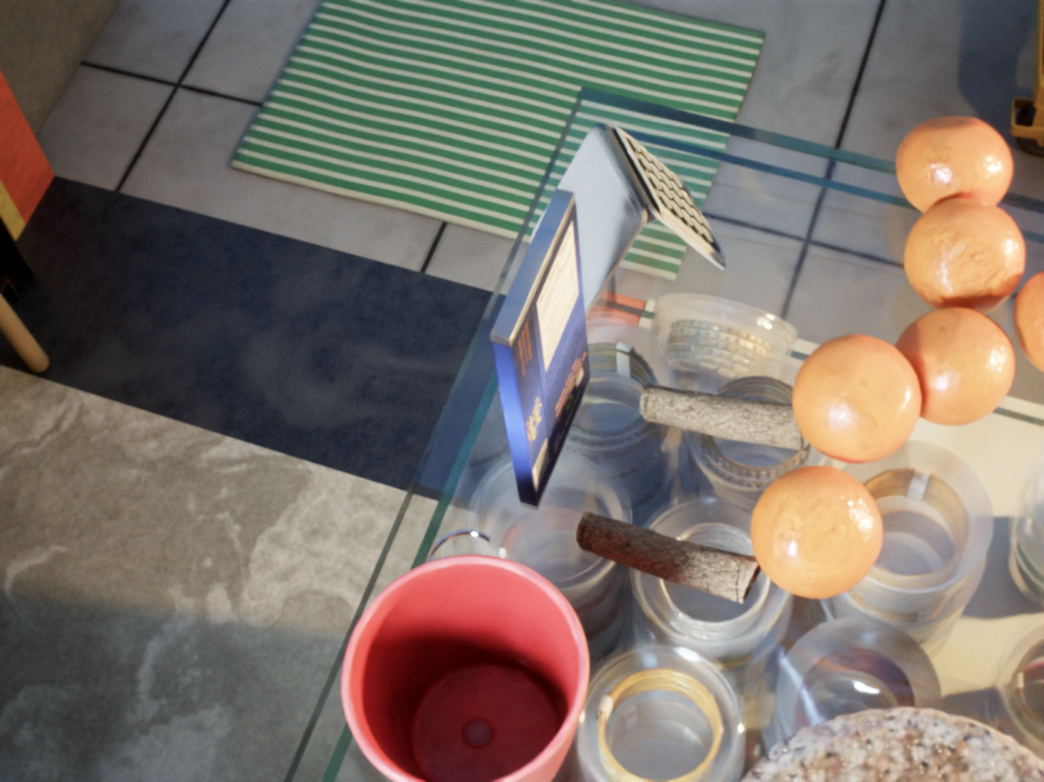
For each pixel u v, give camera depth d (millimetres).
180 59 2269
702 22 2213
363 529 1894
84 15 2253
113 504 1935
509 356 694
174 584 1878
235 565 1884
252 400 1990
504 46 2224
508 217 2079
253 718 1792
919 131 866
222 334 2039
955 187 849
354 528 1895
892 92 2141
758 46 2185
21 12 2102
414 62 2223
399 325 2025
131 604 1870
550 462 824
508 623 751
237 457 1953
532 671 775
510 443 770
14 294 2075
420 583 719
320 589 1861
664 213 820
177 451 1963
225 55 2265
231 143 2187
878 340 791
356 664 702
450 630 757
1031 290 815
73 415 2000
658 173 856
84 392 2015
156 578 1884
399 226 2097
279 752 1770
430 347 2006
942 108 2122
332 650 1824
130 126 2217
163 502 1931
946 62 2159
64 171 2189
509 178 2112
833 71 2166
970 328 796
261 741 1778
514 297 691
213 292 2071
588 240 855
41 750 1791
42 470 1966
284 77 2225
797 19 2215
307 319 2040
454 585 728
